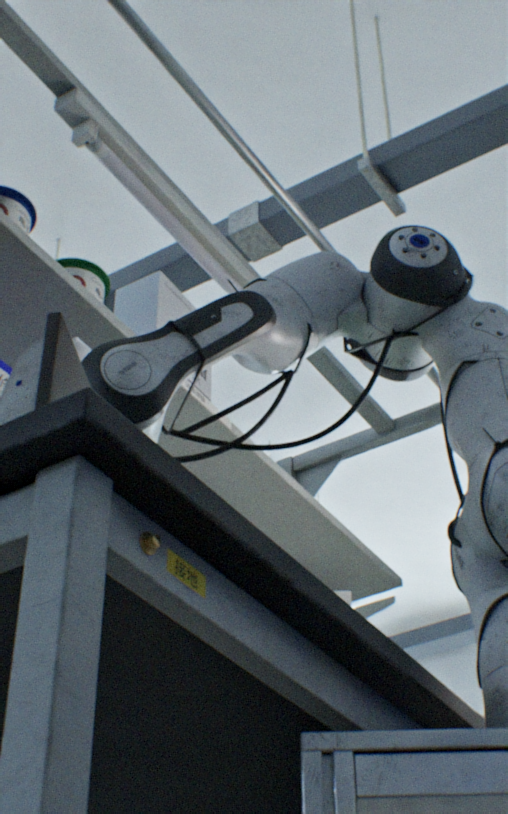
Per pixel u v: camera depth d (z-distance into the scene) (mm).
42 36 4912
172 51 4972
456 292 1461
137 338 1337
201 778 1329
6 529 879
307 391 6651
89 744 769
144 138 5316
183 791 1357
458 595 8335
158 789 1353
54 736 744
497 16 4848
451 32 4905
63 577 810
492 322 1461
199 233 2195
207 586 972
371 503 7479
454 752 971
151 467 889
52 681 765
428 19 4859
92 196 5571
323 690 1076
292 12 4833
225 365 6483
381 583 2432
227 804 1387
